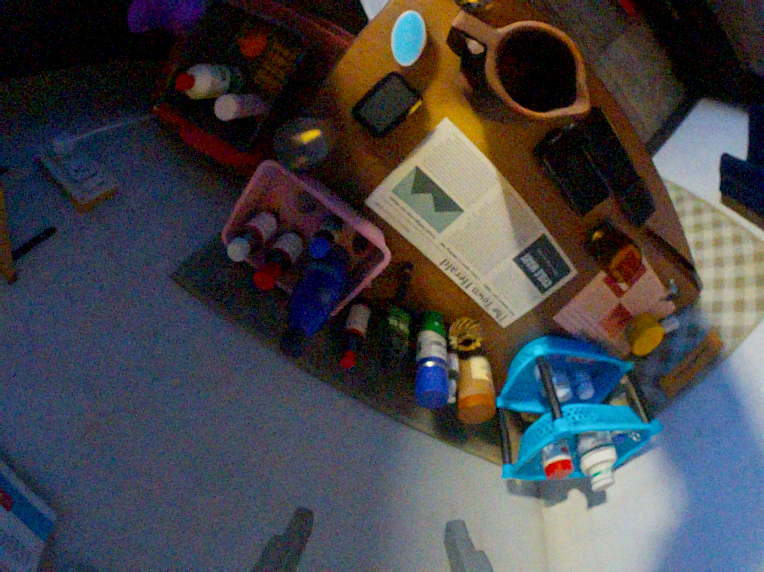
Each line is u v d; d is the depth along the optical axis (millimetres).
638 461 439
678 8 353
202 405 331
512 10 302
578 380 610
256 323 468
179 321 384
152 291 380
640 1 498
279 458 348
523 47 296
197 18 387
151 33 424
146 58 474
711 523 169
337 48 497
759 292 308
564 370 637
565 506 522
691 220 596
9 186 245
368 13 666
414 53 354
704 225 542
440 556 354
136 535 171
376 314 626
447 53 359
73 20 211
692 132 663
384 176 475
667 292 489
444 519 415
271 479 320
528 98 352
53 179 318
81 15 219
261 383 410
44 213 293
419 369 490
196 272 450
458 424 606
